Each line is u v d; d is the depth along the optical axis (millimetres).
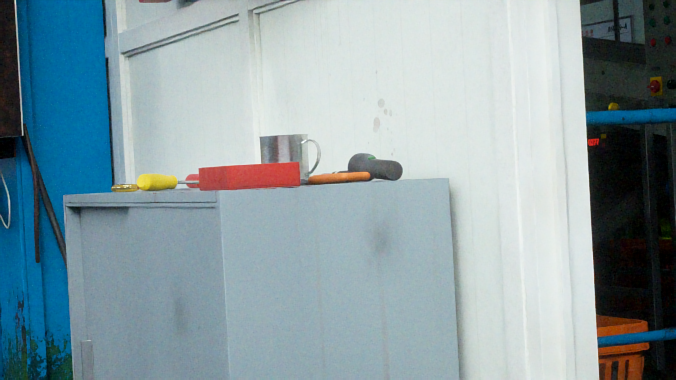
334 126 2670
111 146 4028
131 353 2643
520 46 2040
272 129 2946
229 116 3168
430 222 2221
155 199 2369
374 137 2521
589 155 6047
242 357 2101
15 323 3917
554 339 2042
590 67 5733
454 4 2241
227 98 3173
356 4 2558
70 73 3914
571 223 2054
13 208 3862
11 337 3975
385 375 2189
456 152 2261
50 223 3890
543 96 2038
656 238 5383
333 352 2157
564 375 2040
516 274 2075
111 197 2606
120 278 2683
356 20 2561
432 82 2319
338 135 2656
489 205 2178
